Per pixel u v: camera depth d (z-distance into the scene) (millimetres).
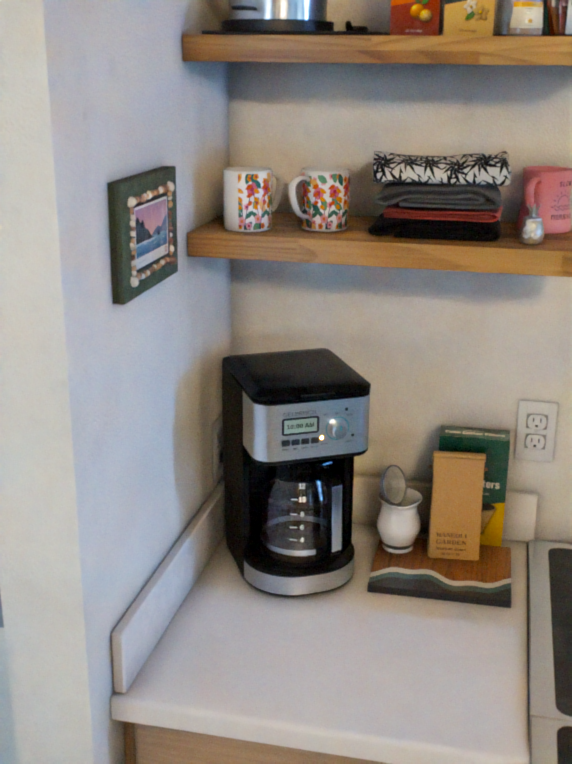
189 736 1406
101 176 1221
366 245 1499
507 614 1608
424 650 1508
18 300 1154
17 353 1177
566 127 1619
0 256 1141
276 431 1535
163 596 1528
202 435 1733
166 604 1546
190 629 1557
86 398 1230
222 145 1712
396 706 1378
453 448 1762
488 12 1434
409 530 1745
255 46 1443
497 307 1738
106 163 1233
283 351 1739
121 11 1241
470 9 1439
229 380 1674
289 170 1743
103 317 1262
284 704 1380
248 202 1544
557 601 1626
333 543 1609
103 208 1235
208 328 1717
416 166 1485
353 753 1327
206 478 1779
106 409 1296
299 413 1537
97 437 1274
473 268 1474
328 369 1636
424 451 1853
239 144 1748
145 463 1459
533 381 1765
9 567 1279
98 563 1311
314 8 1494
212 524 1769
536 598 1635
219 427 1817
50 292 1142
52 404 1188
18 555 1270
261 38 1438
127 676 1398
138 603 1444
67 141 1121
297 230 1587
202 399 1716
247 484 1650
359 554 1797
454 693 1407
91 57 1166
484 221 1489
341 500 1596
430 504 1863
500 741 1309
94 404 1256
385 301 1779
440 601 1644
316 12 1500
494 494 1774
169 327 1516
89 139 1178
